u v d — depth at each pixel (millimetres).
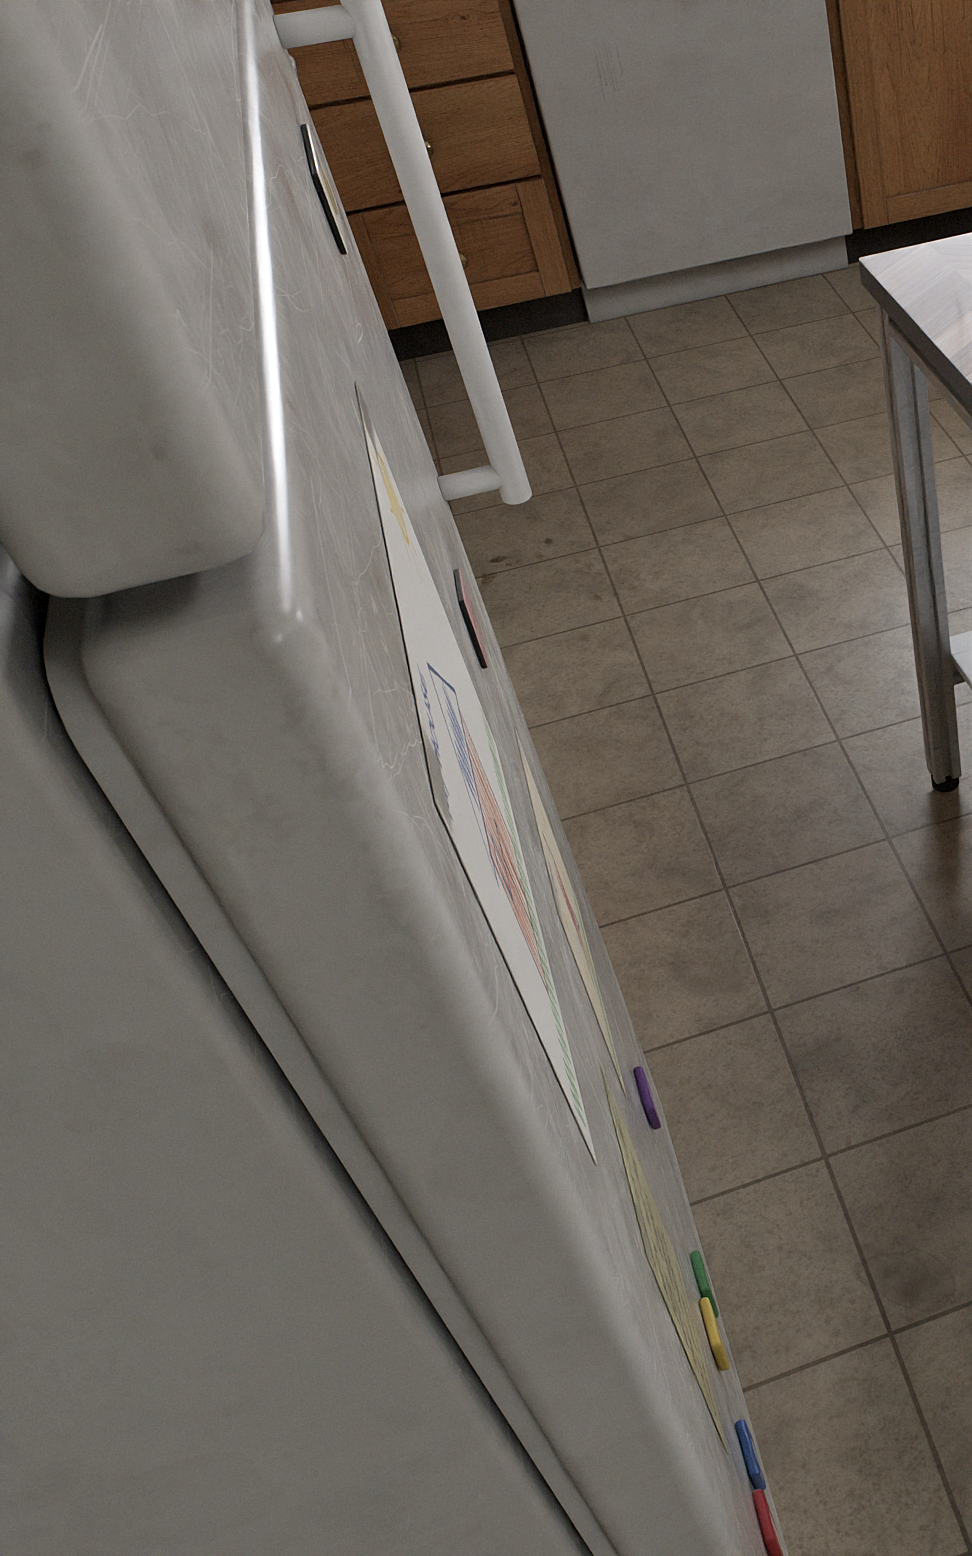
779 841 2009
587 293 3191
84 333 280
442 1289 526
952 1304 1500
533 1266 517
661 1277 780
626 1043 1251
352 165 2805
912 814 2031
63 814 343
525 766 1014
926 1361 1458
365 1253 481
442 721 548
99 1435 491
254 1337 487
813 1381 1450
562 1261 521
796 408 2896
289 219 576
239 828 361
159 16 395
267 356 429
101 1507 516
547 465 2795
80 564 307
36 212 265
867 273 1554
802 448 2780
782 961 1851
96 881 356
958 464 2702
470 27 2730
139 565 313
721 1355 1075
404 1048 428
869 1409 1426
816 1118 1676
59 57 260
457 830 486
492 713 860
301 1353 501
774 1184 1616
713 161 3030
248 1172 437
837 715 2197
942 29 3038
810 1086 1709
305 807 364
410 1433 556
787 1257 1550
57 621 352
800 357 3054
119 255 276
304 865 375
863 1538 1339
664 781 2114
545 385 3035
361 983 407
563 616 2429
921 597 1826
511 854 670
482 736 717
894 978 1819
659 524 2617
